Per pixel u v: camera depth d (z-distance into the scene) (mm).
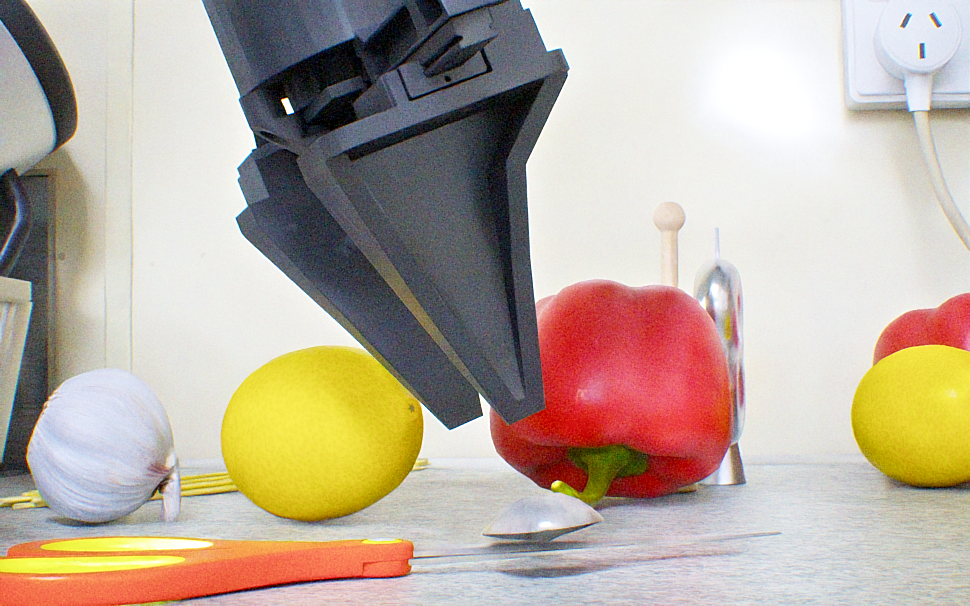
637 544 363
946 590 301
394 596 312
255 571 320
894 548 378
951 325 630
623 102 778
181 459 792
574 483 541
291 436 452
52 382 802
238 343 797
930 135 708
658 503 533
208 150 804
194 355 799
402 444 458
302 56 364
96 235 810
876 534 412
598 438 500
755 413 762
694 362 512
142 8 813
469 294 365
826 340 760
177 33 810
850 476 650
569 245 778
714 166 771
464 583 331
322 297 415
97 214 810
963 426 542
